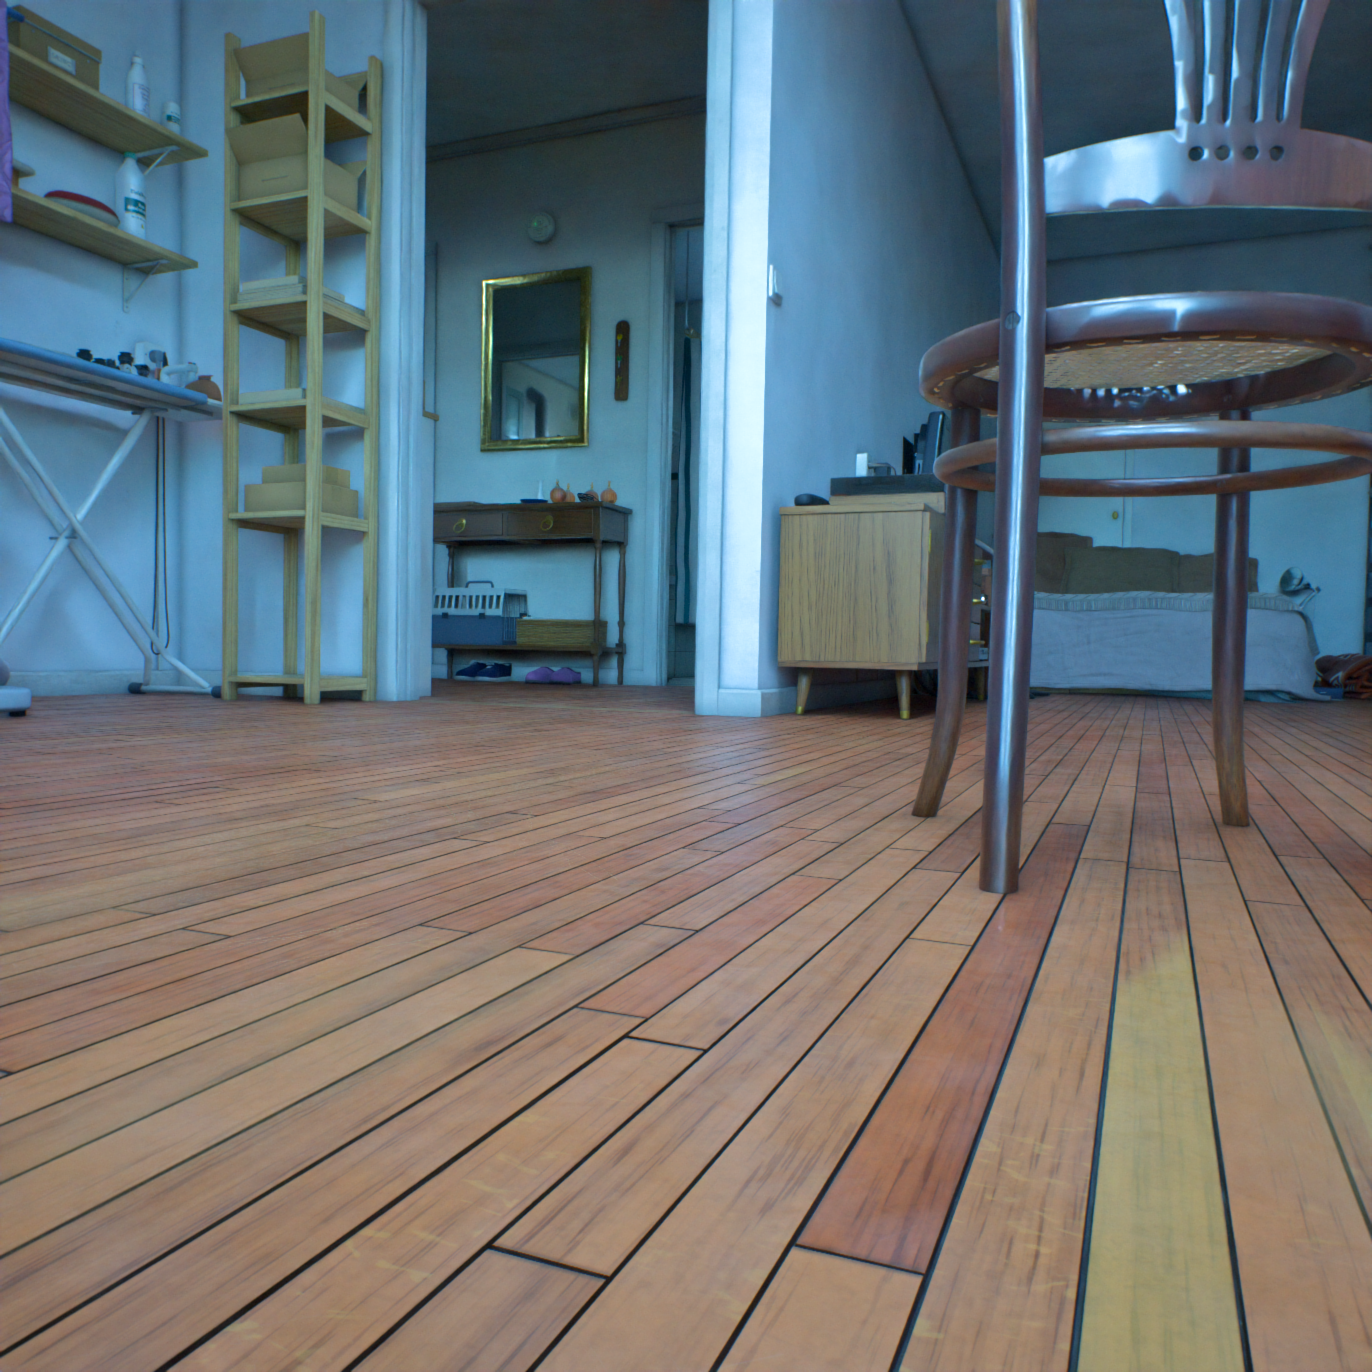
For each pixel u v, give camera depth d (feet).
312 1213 1.117
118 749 5.675
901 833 3.533
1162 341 2.810
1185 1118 1.390
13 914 2.285
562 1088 1.446
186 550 11.918
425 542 11.833
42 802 3.822
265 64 10.140
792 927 2.306
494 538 16.520
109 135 10.712
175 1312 0.949
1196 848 3.356
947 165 16.777
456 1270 1.023
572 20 14.091
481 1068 1.509
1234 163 2.720
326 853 3.008
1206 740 7.772
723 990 1.871
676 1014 1.743
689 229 16.439
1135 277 21.766
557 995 1.830
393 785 4.461
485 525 16.567
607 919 2.344
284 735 6.703
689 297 25.136
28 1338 0.915
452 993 1.828
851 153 11.676
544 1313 0.958
